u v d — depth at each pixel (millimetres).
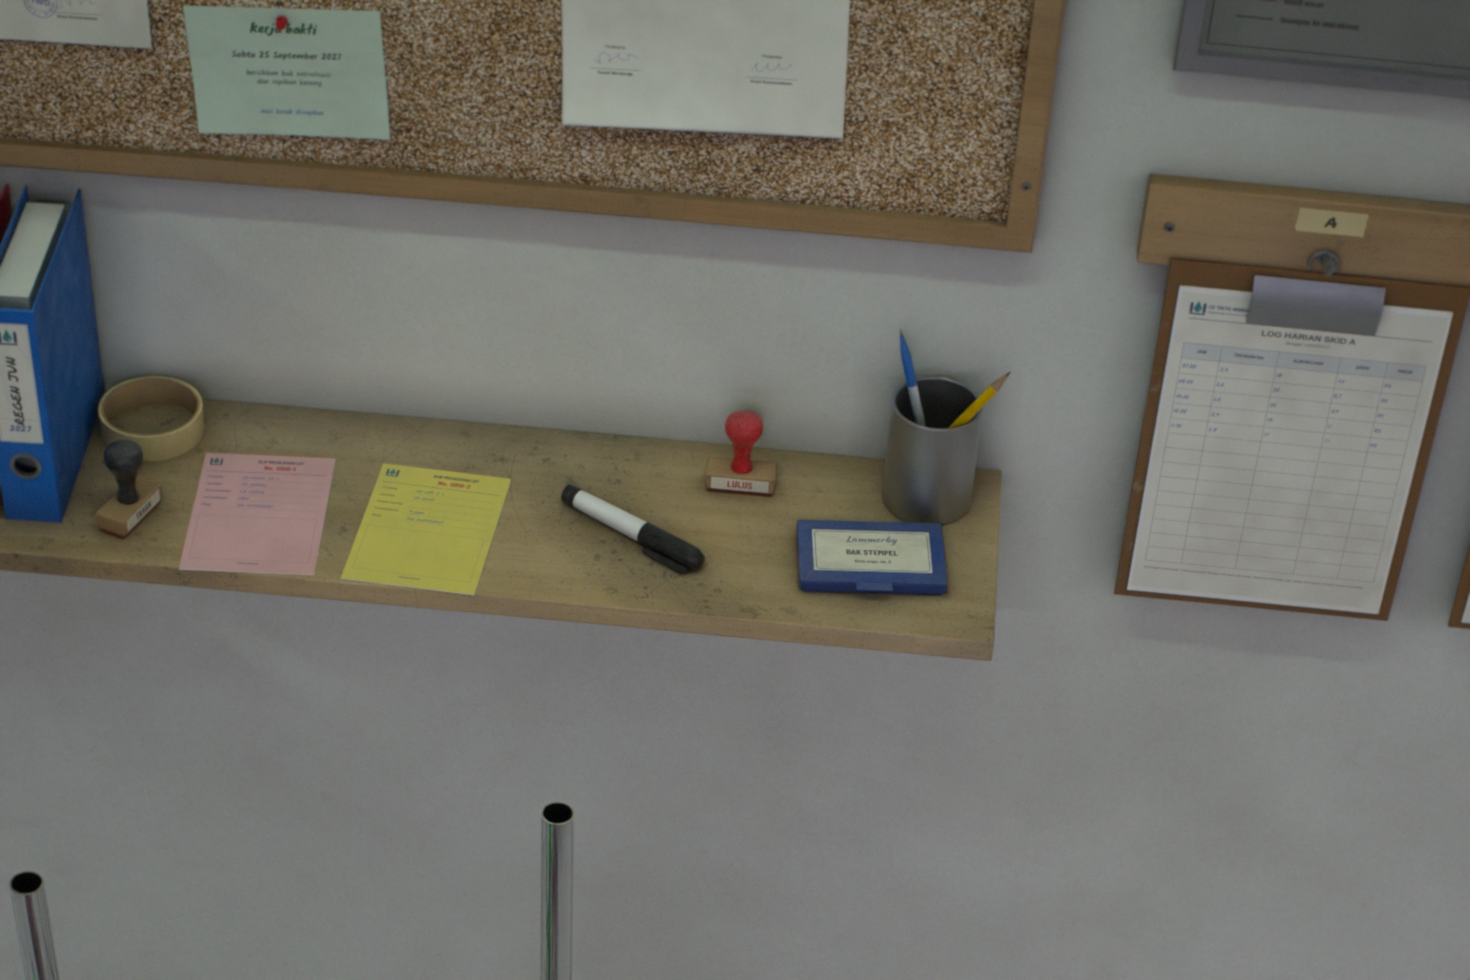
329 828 2856
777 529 2417
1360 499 2441
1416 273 2292
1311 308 2309
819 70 2225
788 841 2811
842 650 2640
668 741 2736
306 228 2381
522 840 2843
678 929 2909
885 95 2235
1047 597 2576
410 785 2806
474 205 2352
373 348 2458
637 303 2403
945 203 2297
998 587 2574
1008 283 2356
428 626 2666
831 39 2206
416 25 2230
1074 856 2790
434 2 2215
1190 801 2728
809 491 2453
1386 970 2857
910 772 2735
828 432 2475
